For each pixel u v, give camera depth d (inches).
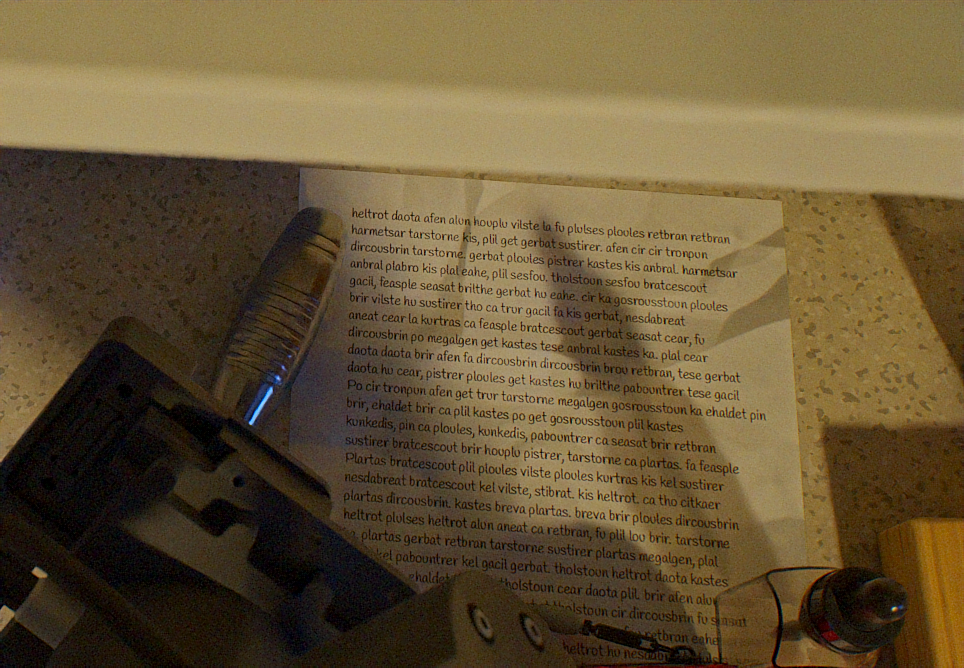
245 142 5.97
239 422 14.62
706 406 24.40
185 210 25.59
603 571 23.56
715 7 5.68
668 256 25.24
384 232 25.42
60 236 25.45
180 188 25.72
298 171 25.80
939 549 22.48
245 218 25.53
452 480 24.05
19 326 24.95
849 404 24.41
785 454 24.14
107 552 14.42
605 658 23.14
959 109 5.54
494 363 24.66
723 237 25.34
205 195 25.67
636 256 25.24
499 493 23.97
